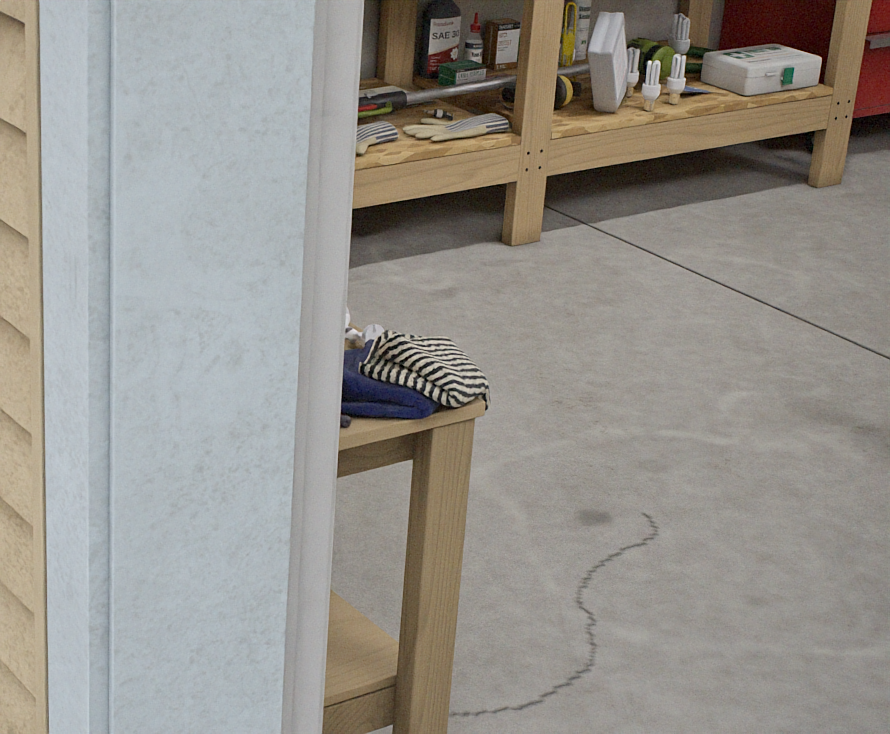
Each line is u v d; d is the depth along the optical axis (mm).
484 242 4509
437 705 2465
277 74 1689
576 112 4577
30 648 2004
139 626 1842
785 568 3090
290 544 1947
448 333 3977
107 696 1863
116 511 1776
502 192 4867
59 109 1654
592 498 3299
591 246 4506
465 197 4820
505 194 4852
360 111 4382
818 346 3973
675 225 4667
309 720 2074
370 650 2516
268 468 1854
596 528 3198
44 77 1667
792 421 3621
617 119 4531
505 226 4488
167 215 1683
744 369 3847
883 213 4804
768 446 3515
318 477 1949
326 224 1833
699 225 4672
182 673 1894
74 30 1600
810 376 3825
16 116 1762
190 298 1730
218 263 1731
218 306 1749
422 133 4309
